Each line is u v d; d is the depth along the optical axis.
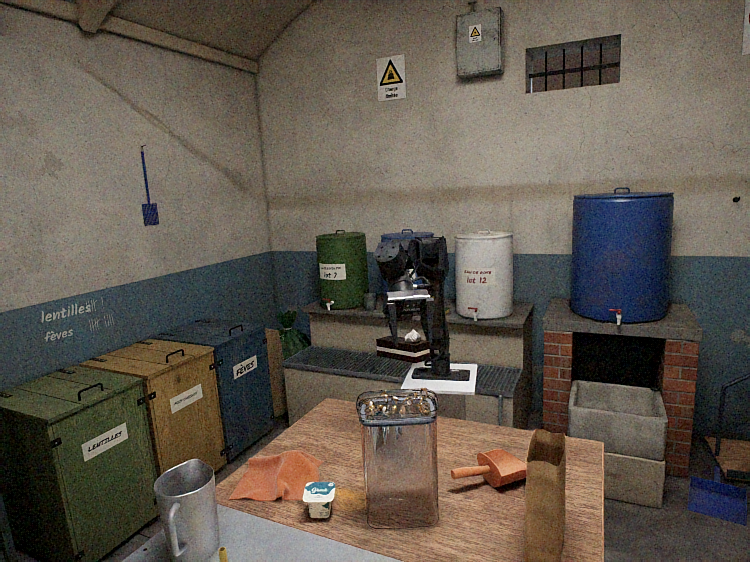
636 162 2.594
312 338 3.257
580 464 1.101
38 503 1.886
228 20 2.958
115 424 1.998
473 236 2.614
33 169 2.153
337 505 1.004
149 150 2.715
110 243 2.516
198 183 3.059
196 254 3.064
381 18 3.037
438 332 1.479
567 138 2.717
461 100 2.926
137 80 2.626
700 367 2.648
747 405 2.584
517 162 2.858
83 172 2.368
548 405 2.554
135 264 2.659
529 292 2.972
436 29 2.907
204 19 2.839
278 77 3.437
